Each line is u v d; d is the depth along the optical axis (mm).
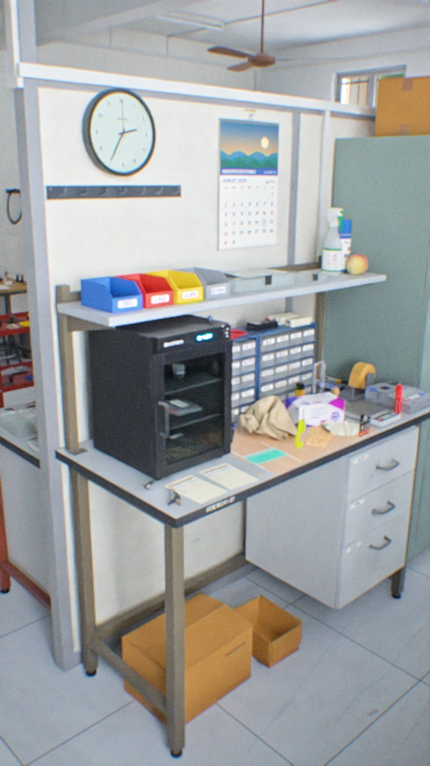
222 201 2362
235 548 2871
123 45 6528
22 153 1869
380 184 2589
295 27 6372
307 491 2439
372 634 2581
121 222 2111
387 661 2436
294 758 2022
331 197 2781
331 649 2497
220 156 2311
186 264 2331
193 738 2092
